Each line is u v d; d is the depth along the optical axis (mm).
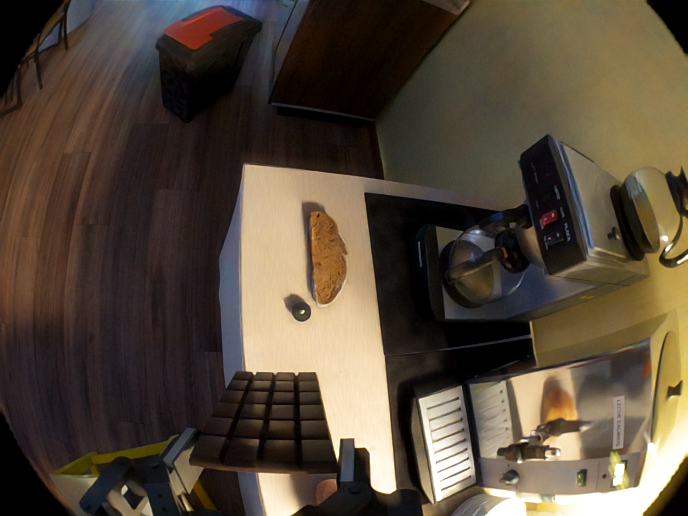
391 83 1536
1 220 903
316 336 650
